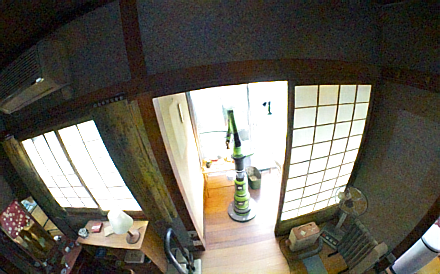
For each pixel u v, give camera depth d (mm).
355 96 994
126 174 906
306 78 871
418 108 624
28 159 909
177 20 680
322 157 1196
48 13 406
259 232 1719
